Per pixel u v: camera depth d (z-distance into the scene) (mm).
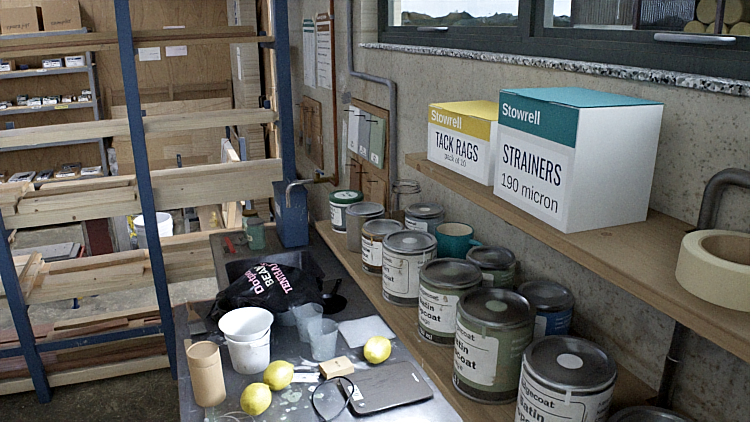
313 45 2272
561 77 852
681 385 691
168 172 2849
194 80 5440
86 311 3511
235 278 2318
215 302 1796
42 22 4646
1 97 4806
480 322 692
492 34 1133
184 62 5348
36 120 4992
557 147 622
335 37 1970
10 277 2351
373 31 1714
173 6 5142
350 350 1605
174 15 5172
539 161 660
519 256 1032
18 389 2583
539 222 664
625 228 641
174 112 5372
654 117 616
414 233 1029
